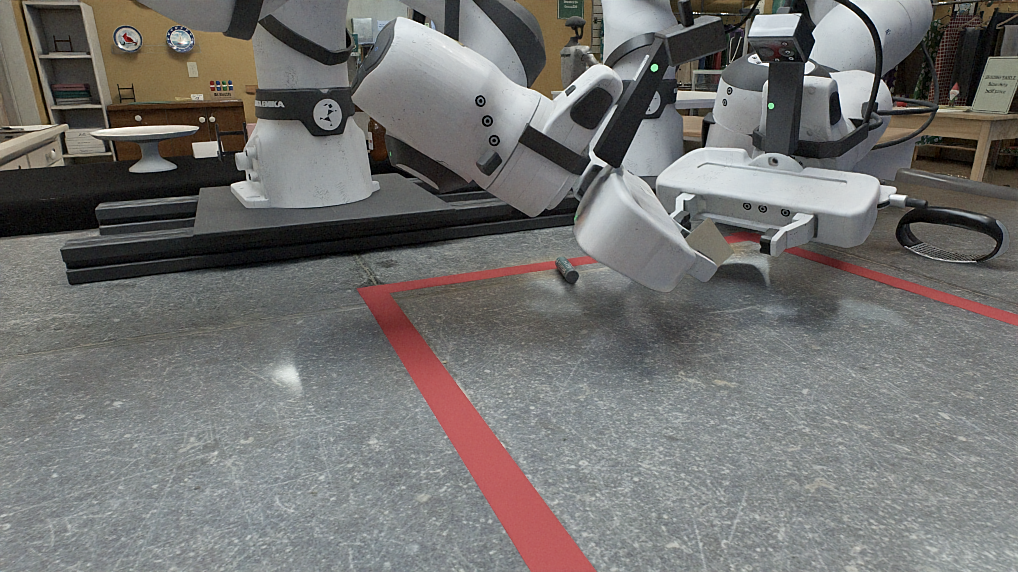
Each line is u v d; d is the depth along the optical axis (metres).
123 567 0.287
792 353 0.487
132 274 0.681
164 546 0.299
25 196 1.468
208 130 4.994
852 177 0.564
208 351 0.504
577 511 0.319
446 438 0.383
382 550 0.295
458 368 0.470
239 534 0.306
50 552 0.297
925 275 0.658
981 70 4.667
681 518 0.313
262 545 0.299
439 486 0.339
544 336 0.523
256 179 0.812
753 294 0.611
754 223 0.593
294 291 0.635
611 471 0.350
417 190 0.887
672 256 0.445
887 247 0.756
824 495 0.328
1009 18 4.650
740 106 0.702
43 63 4.588
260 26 0.738
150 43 5.040
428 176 0.539
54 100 4.732
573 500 0.327
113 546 0.300
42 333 0.542
